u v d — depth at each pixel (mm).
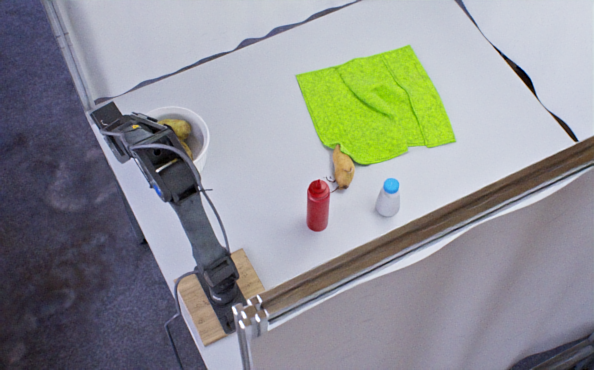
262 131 2169
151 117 1996
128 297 2709
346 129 2170
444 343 1337
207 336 1856
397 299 1019
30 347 2622
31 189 2921
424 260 953
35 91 3145
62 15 1938
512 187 1006
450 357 1410
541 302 1444
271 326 1886
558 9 2032
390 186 1955
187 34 2184
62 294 2714
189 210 1676
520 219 1011
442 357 1398
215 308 1881
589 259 1356
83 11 1942
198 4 2121
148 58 2184
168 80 2255
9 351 2615
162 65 2230
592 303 1672
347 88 2241
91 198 2902
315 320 953
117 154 1905
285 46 2322
